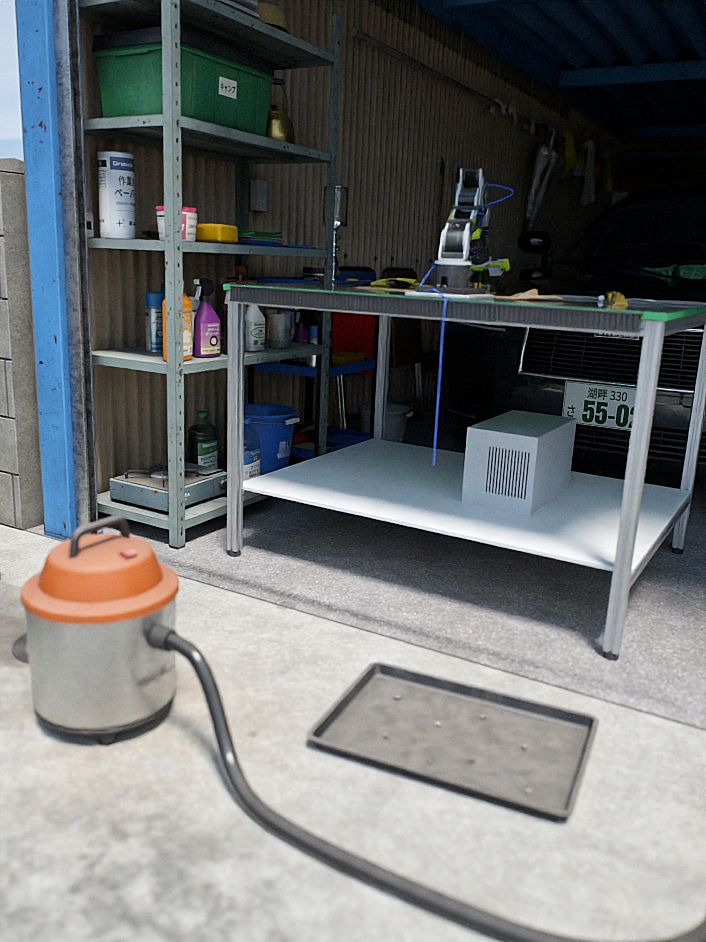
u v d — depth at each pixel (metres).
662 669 1.987
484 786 1.507
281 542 2.755
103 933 1.151
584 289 3.395
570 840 1.379
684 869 1.323
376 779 1.519
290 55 3.006
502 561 2.666
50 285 2.481
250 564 2.547
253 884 1.253
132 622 1.527
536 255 6.688
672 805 1.481
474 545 2.806
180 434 2.566
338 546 2.740
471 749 1.620
